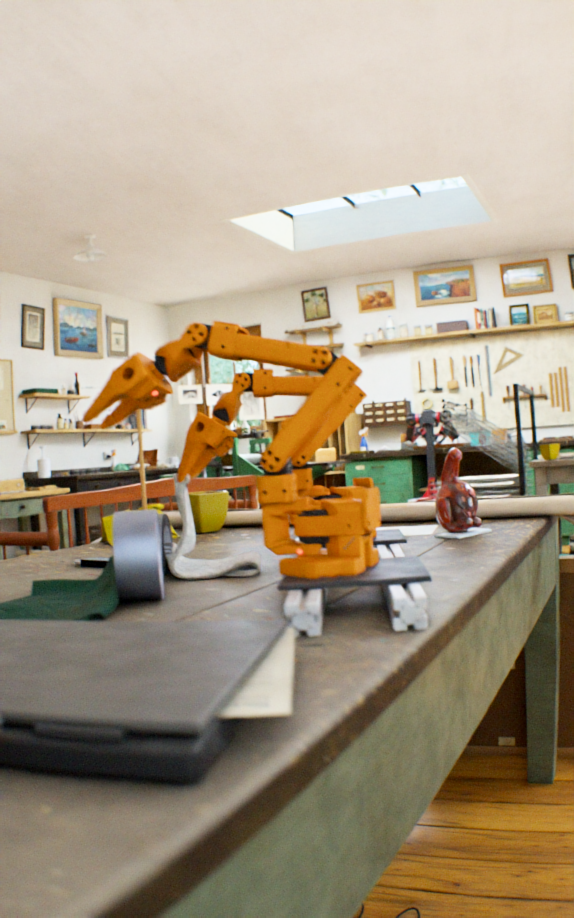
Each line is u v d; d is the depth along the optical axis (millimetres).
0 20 2562
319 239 6671
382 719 591
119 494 3503
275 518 819
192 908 334
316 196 5267
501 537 1255
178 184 4828
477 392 7310
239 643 528
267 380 1075
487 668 984
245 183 4905
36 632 591
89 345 7537
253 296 8385
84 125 3735
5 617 802
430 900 1368
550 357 6968
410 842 1639
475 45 3053
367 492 779
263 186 4989
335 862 496
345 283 7904
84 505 3277
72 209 5094
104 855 284
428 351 7511
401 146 4352
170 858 290
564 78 3332
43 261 6351
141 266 6899
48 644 547
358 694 497
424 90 3561
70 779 368
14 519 6529
